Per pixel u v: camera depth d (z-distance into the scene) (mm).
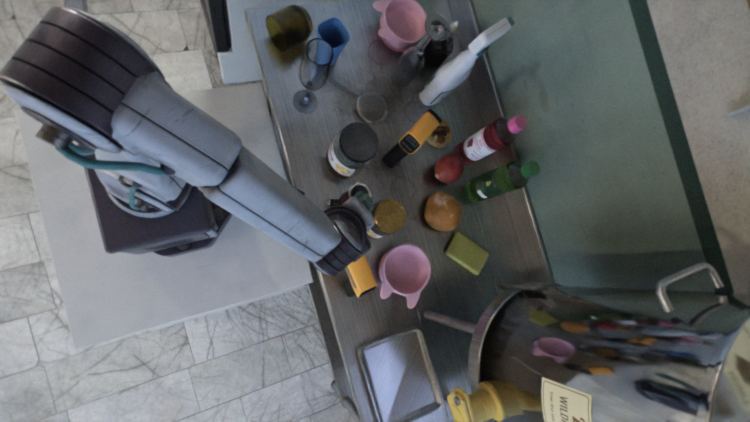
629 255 756
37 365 1330
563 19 757
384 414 879
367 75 956
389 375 892
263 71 881
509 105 953
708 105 575
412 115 982
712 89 566
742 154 553
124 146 236
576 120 788
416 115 986
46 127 221
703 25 557
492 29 753
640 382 417
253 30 883
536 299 665
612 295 554
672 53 601
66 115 207
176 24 1579
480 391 664
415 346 918
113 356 1395
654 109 645
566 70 779
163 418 1421
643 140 674
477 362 693
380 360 889
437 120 830
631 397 420
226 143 255
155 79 232
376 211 796
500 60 941
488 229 1015
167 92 233
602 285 834
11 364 1307
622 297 534
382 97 933
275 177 323
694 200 624
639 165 692
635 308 491
